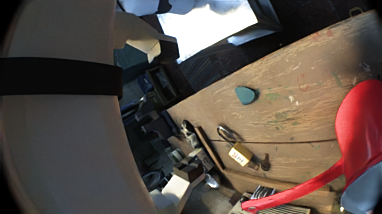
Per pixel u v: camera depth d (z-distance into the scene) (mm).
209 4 303
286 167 173
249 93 167
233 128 243
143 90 2124
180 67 1770
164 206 52
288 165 168
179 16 420
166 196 67
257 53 859
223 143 301
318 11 320
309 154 126
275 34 662
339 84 65
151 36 59
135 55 1644
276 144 175
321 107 94
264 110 167
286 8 484
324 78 80
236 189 396
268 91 148
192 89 1835
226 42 1019
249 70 155
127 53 1578
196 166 77
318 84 89
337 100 73
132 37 59
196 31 408
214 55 1208
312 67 87
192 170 72
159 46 63
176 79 2041
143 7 256
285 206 191
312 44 75
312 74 90
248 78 163
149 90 1988
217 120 272
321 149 106
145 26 55
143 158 1941
